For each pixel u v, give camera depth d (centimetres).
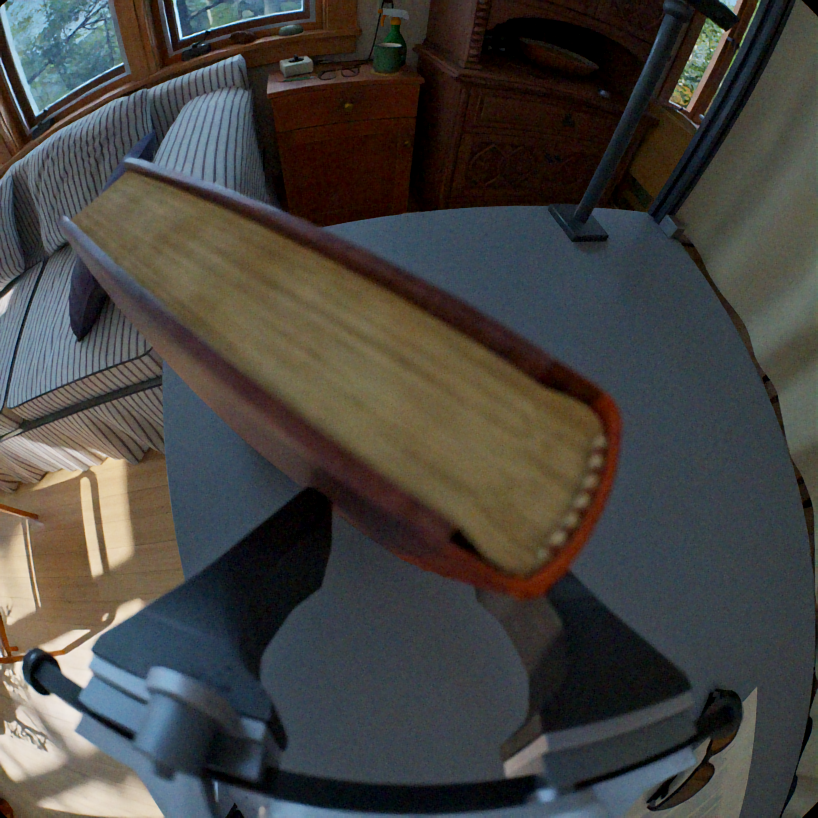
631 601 23.4
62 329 64.9
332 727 18.9
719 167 30.1
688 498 26.9
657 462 28.1
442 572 8.7
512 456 5.1
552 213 38.6
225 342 5.5
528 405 5.4
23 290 70.1
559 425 5.3
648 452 28.4
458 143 94.8
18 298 68.8
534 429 5.3
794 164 17.2
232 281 5.9
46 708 50.8
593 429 5.4
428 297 5.6
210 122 59.1
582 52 84.9
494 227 36.9
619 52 74.3
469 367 5.6
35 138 53.3
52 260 75.1
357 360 5.5
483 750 18.6
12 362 61.7
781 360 30.7
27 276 71.9
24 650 58.7
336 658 21.1
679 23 10.6
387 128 93.3
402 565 24.0
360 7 65.9
